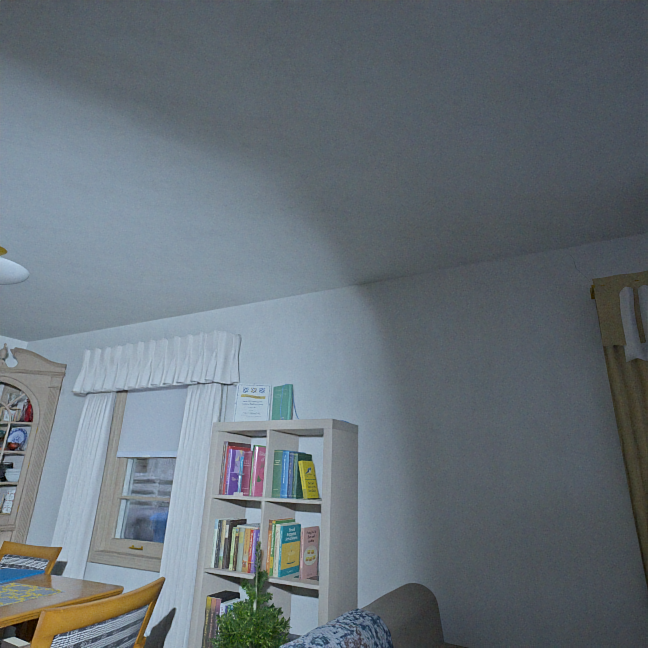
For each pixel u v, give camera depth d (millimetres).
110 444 3595
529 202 2047
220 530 2574
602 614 1939
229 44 1350
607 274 2293
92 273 2940
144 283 3066
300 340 3049
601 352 2207
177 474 3054
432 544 2312
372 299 2880
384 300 2837
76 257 2728
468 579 2196
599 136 1658
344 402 2765
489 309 2515
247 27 1298
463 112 1564
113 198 2125
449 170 1852
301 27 1292
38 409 3993
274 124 1642
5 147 1824
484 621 2121
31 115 1654
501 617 2095
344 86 1476
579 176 1870
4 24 1329
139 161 1866
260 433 2810
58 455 3868
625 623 1900
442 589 2236
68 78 1493
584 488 2086
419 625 1936
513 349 2396
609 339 2140
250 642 2009
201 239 2462
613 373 2122
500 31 1289
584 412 2169
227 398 3199
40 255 2720
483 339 2483
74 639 1462
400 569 2349
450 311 2616
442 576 2251
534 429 2245
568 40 1312
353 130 1657
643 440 1994
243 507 2839
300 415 2883
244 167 1875
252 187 2002
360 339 2838
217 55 1386
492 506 2235
